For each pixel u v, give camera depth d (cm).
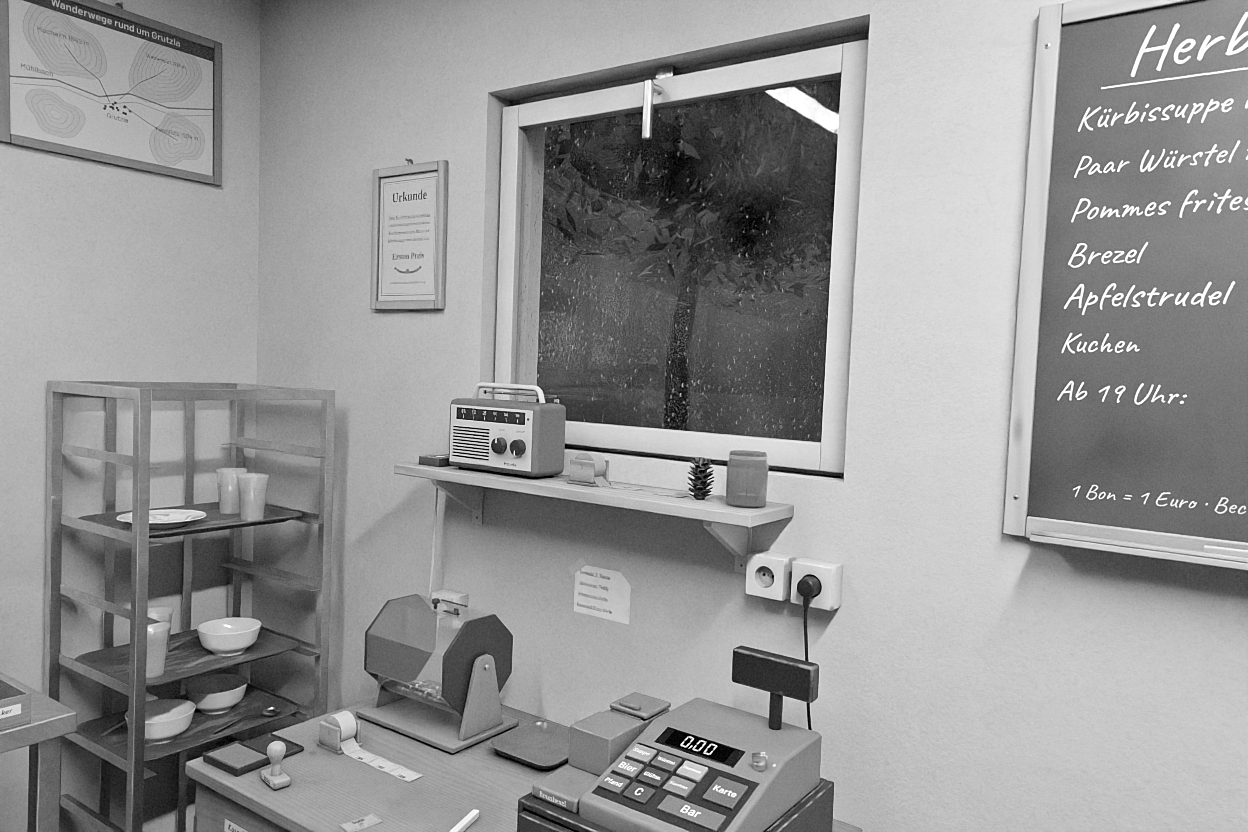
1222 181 124.9
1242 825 126.4
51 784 172.6
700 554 176.1
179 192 241.9
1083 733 137.5
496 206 211.3
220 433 255.3
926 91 149.0
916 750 152.2
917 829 152.5
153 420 240.1
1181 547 127.8
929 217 149.1
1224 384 125.2
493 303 212.4
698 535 176.3
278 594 258.8
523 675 204.1
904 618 152.9
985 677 145.5
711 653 175.2
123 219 231.0
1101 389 133.8
